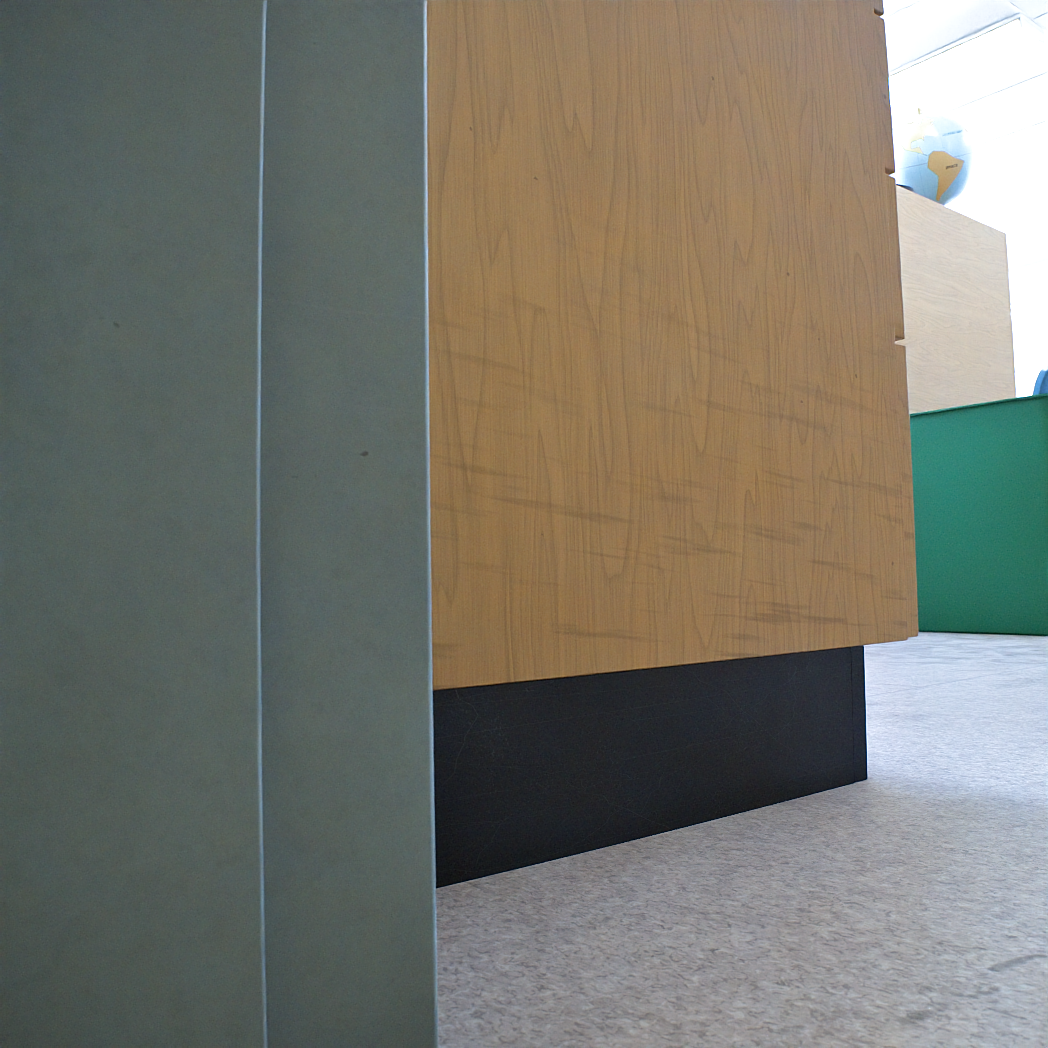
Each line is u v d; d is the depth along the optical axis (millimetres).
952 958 370
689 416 604
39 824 213
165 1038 226
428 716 290
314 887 264
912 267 2569
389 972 277
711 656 604
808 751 657
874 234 745
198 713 237
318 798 267
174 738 233
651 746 568
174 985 228
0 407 214
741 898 451
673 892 462
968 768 722
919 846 525
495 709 503
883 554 725
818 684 667
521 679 514
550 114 551
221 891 237
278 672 262
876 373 734
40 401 219
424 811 287
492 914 437
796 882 471
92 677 222
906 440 757
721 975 364
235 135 251
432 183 499
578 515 545
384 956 276
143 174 236
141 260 235
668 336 598
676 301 604
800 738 652
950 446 2167
